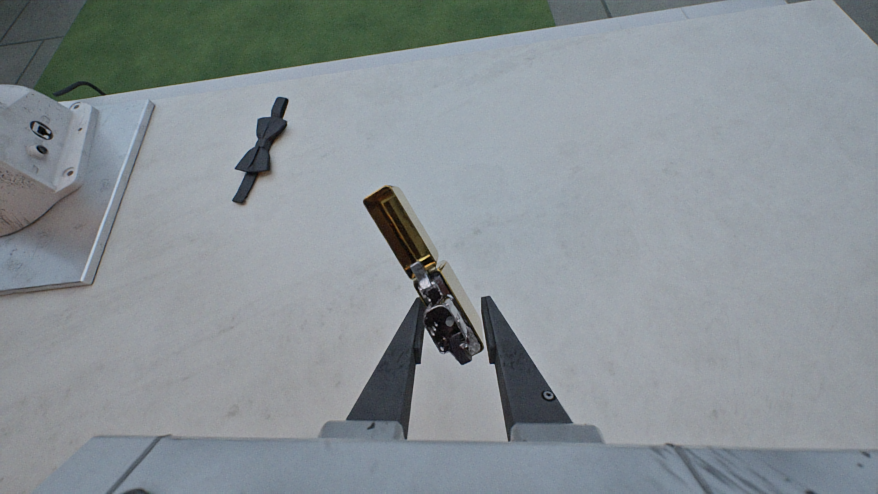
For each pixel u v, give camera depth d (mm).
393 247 125
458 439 268
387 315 315
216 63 1793
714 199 328
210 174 410
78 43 2009
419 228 128
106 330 339
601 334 289
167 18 2020
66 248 371
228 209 385
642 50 419
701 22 428
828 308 278
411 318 120
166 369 316
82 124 441
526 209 345
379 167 387
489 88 420
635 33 433
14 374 330
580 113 389
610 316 294
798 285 288
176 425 294
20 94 389
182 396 304
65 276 356
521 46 445
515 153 375
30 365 332
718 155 348
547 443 51
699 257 307
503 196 354
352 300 325
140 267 365
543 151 373
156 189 409
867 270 287
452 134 396
